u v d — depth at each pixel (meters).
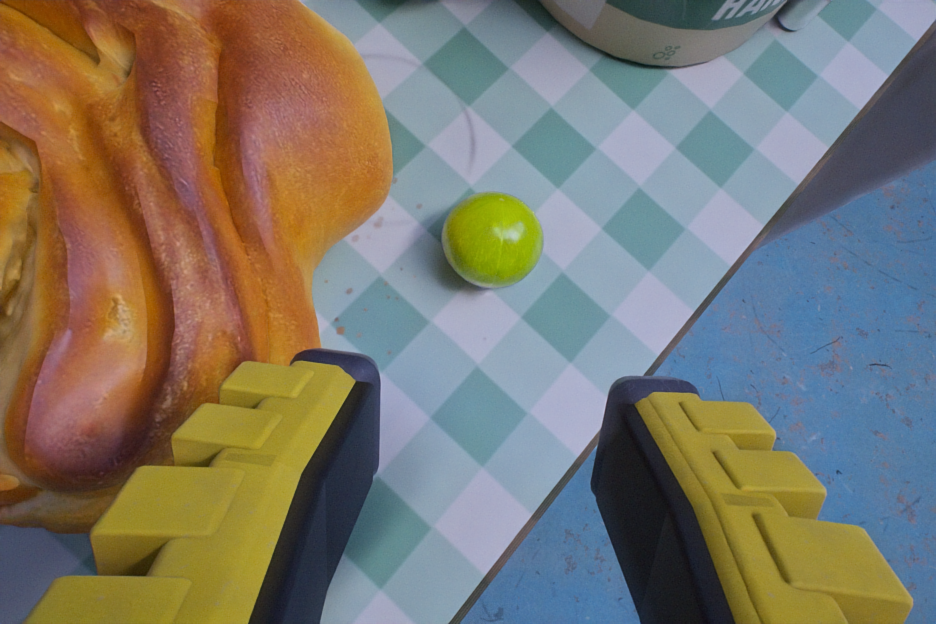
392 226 0.175
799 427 1.120
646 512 0.076
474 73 0.191
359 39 0.187
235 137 0.129
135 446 0.118
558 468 0.167
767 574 0.060
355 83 0.150
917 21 0.225
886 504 1.114
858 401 1.151
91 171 0.123
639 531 0.078
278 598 0.055
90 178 0.123
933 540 1.113
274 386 0.081
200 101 0.128
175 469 0.066
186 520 0.060
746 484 0.071
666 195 0.192
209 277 0.124
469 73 0.191
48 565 0.144
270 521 0.062
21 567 0.143
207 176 0.127
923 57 0.277
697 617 0.058
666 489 0.072
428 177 0.181
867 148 0.322
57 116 0.124
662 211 0.191
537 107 0.192
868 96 0.214
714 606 0.058
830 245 1.219
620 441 0.085
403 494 0.159
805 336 1.164
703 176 0.196
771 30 0.213
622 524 0.084
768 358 1.142
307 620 0.065
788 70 0.211
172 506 0.061
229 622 0.052
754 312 1.159
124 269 0.122
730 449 0.077
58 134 0.123
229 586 0.054
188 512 0.061
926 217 1.269
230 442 0.071
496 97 0.190
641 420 0.084
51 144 0.122
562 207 0.186
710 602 0.058
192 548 0.058
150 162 0.121
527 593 0.979
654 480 0.074
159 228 0.121
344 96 0.146
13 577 0.142
